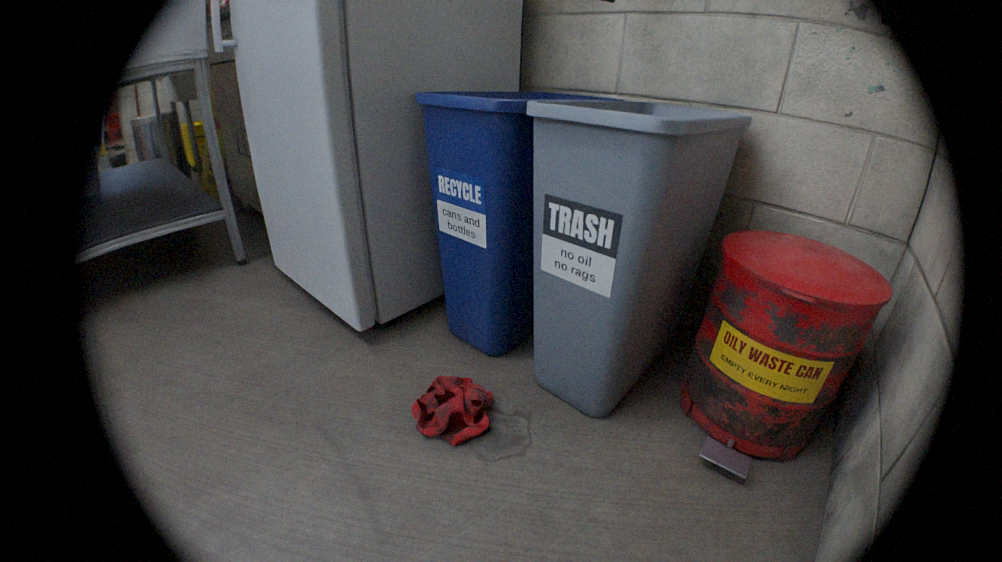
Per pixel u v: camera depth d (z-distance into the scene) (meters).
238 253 1.310
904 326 0.586
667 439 0.764
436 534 0.576
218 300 1.121
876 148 0.699
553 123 0.605
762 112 0.822
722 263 0.725
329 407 0.792
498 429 0.771
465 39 0.915
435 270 1.097
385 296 0.986
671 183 0.557
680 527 0.598
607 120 0.532
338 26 0.679
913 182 0.669
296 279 1.144
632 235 0.588
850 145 0.730
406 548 0.552
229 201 1.233
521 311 0.956
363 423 0.763
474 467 0.691
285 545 0.532
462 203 0.810
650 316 0.759
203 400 0.769
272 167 0.990
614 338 0.692
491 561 0.544
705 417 0.764
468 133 0.726
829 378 0.614
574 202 0.632
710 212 0.828
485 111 0.680
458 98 0.694
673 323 0.974
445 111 0.743
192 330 0.980
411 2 0.772
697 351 0.797
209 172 1.892
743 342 0.662
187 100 1.894
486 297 0.881
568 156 0.610
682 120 0.491
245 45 0.883
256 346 0.947
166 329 0.972
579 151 0.593
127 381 0.779
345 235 0.844
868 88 0.671
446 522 0.595
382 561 0.531
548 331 0.793
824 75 0.717
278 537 0.541
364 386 0.855
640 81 0.969
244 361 0.893
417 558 0.540
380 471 0.669
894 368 0.565
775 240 0.709
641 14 0.910
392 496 0.628
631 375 0.832
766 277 0.600
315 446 0.703
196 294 1.142
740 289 0.656
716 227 0.973
